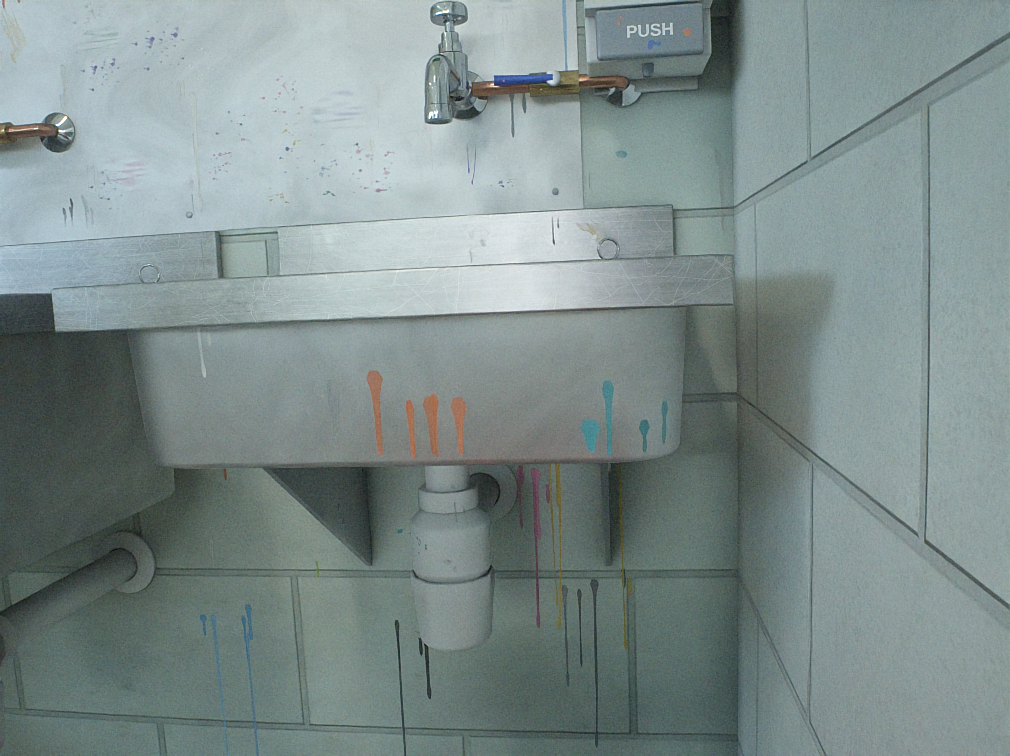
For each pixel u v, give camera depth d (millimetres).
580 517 908
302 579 957
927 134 337
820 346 524
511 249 872
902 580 384
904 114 362
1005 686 280
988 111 281
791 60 570
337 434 535
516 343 510
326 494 800
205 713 994
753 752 809
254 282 503
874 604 426
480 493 831
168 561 977
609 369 506
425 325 515
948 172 318
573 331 505
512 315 508
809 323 551
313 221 906
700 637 906
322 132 894
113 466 748
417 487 927
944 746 333
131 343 553
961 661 317
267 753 990
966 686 312
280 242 903
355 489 893
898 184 374
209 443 547
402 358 521
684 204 856
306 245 899
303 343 527
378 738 969
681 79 835
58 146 928
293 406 535
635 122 853
